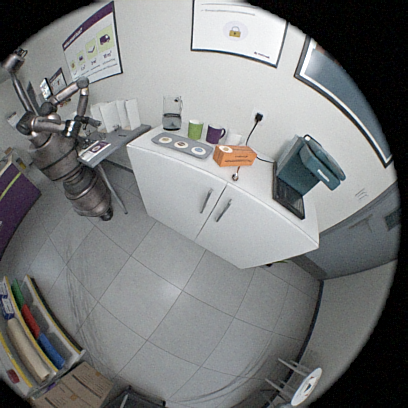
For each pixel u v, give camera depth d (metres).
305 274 0.958
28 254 1.075
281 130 0.393
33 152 0.421
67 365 0.442
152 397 0.440
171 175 0.579
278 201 0.387
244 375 0.516
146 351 0.733
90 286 0.993
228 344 0.738
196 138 0.572
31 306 0.670
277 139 0.446
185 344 0.771
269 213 0.398
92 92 0.711
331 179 0.179
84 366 0.517
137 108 0.702
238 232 0.621
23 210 1.280
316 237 0.323
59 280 0.983
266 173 0.479
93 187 0.960
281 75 0.172
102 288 0.995
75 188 0.848
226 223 0.627
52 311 0.802
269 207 0.390
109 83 0.591
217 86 0.399
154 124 0.834
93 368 0.558
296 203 0.360
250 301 0.920
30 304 0.678
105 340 0.753
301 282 0.922
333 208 0.398
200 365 0.651
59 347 0.532
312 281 0.895
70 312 0.839
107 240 1.218
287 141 0.412
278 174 0.413
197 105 0.556
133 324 0.856
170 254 1.161
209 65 0.309
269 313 0.831
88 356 0.630
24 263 1.006
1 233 0.919
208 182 0.483
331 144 0.221
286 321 0.744
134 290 1.004
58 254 1.119
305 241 0.344
